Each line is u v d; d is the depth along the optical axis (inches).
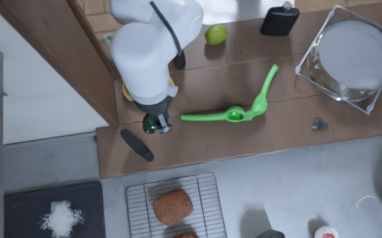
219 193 35.85
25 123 29.61
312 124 34.90
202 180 36.21
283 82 36.17
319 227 34.07
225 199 35.69
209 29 35.35
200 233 34.69
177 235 32.87
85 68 24.43
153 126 25.61
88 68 25.33
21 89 22.57
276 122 34.89
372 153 37.38
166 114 24.02
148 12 16.69
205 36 35.72
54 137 35.63
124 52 15.64
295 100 35.61
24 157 36.55
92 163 36.50
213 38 35.26
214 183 36.14
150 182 35.38
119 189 35.78
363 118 35.19
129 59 15.58
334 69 34.80
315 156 37.17
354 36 34.44
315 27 38.13
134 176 36.19
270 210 35.46
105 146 33.86
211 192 35.87
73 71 21.28
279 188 36.12
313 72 35.36
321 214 35.44
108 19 80.42
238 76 36.27
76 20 23.93
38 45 16.80
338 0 83.09
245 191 35.96
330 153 37.29
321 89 35.65
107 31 79.60
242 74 36.34
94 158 36.66
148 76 16.78
